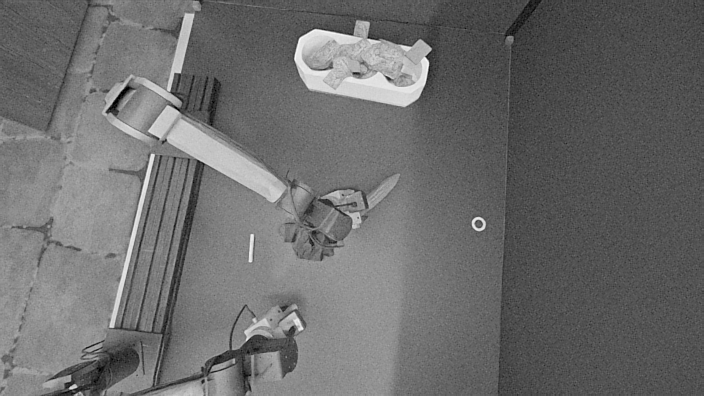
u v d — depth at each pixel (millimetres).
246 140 822
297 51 770
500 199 800
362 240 779
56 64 1565
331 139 824
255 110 836
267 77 853
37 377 1382
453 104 844
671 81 393
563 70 619
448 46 874
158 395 404
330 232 551
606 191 476
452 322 747
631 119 446
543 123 667
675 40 394
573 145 563
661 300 373
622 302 426
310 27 881
